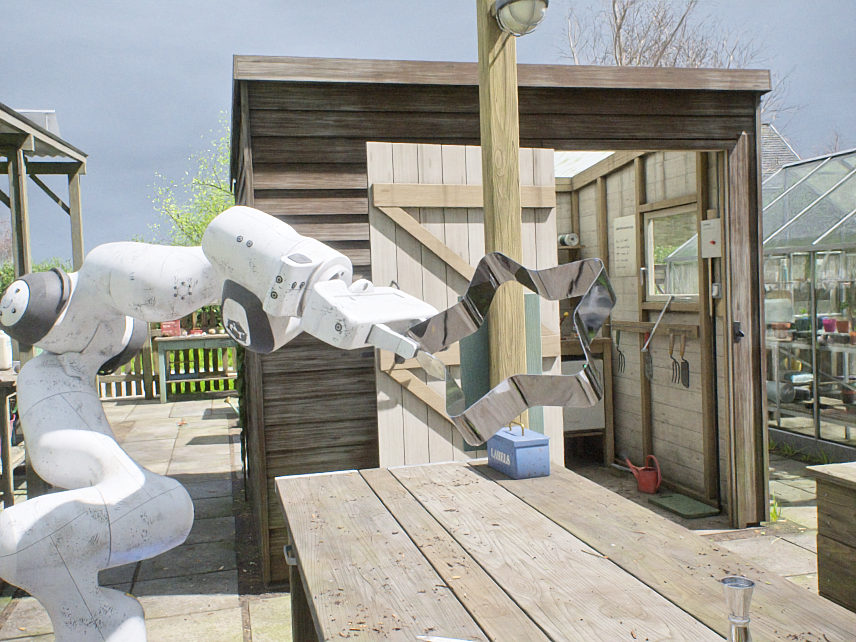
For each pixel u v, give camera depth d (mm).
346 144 3659
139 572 3905
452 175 3641
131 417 8967
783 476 5266
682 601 1271
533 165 3812
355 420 3706
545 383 772
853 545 2684
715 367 4460
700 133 4079
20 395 1189
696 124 4077
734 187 4127
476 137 3795
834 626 1167
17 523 1015
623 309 5565
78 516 1047
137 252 1146
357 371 3701
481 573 1423
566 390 768
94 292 1178
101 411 1198
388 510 1865
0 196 4503
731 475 4218
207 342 10096
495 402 788
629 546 1538
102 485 1106
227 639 3106
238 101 3996
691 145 4062
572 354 6130
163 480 1146
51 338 1184
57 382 1183
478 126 3802
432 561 1495
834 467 2826
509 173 2376
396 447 3557
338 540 1641
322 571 1465
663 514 4500
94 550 1051
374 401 3721
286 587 3631
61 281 1179
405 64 3645
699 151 4147
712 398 4590
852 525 2684
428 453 3620
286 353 3620
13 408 7080
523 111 3848
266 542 3601
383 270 3516
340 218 3663
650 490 4939
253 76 3480
